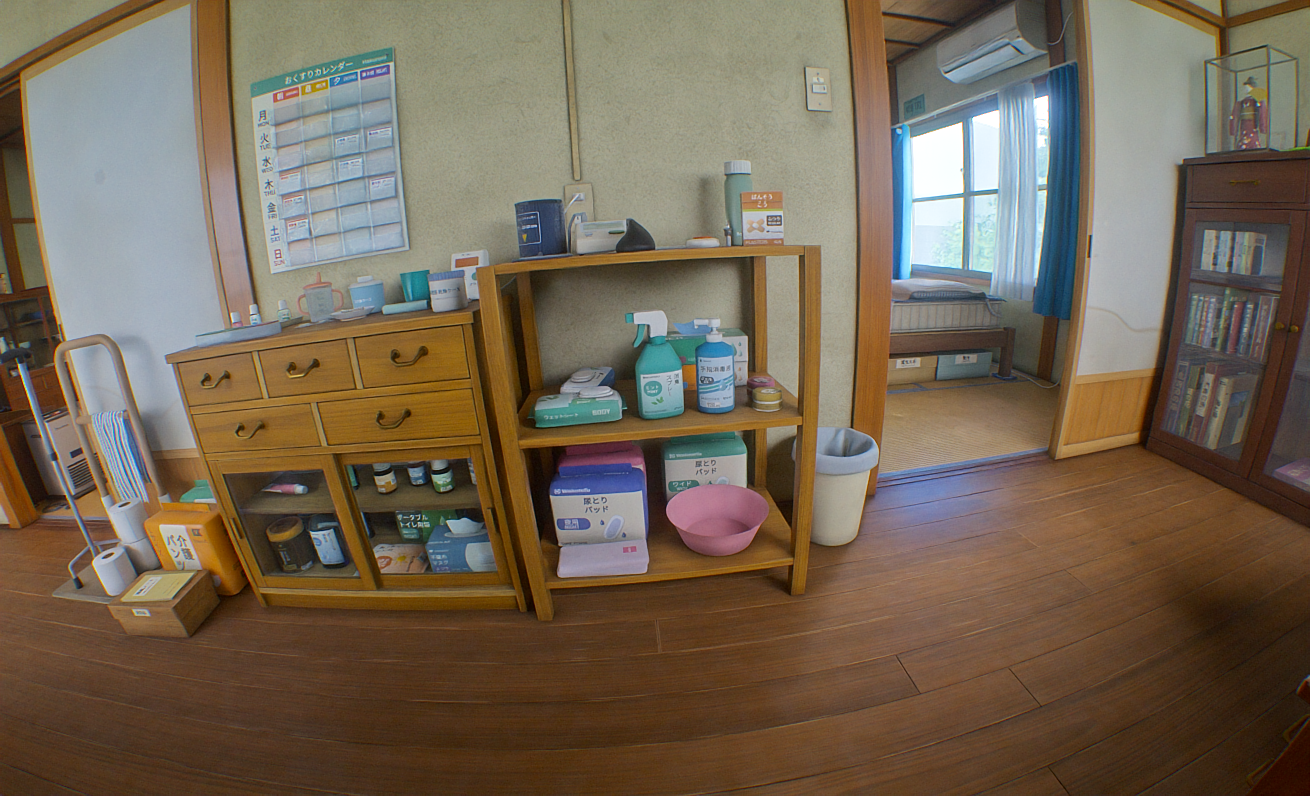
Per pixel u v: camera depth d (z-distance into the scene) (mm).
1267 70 898
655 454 1511
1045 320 2617
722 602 1171
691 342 1224
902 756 699
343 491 1042
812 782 683
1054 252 2283
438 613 1158
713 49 1171
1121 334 1531
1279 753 442
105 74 978
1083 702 699
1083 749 611
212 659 917
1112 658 772
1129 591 938
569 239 1118
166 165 1109
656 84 1193
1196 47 1180
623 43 1151
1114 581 986
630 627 1106
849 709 819
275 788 637
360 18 1056
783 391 1200
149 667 850
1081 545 1154
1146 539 1107
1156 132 1290
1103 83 1232
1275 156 924
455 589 1147
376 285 1169
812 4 1139
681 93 1204
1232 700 574
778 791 676
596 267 1333
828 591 1167
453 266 1187
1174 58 1197
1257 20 1000
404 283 1169
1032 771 604
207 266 1223
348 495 1062
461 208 1253
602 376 1249
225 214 1164
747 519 1286
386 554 1243
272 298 1271
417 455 1045
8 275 2270
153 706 746
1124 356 1562
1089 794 531
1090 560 1085
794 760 730
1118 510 1275
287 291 1270
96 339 1124
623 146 1239
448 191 1236
